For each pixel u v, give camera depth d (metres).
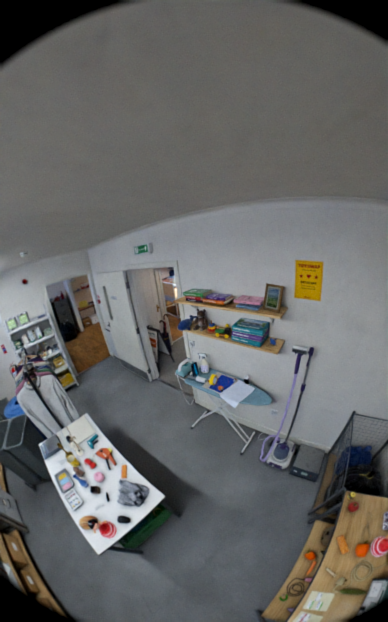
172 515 1.202
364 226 0.879
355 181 0.560
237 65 0.115
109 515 0.704
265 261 1.403
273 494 1.340
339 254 1.057
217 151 0.455
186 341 2.302
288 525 0.988
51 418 1.314
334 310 1.213
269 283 1.453
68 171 0.366
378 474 0.791
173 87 0.164
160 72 0.121
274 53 0.078
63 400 1.460
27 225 0.661
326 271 1.155
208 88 0.175
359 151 0.315
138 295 2.788
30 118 0.105
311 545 0.645
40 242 1.192
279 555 0.720
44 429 1.226
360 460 1.123
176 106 0.223
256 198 1.123
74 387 3.070
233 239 1.485
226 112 0.255
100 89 0.123
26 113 0.089
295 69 0.103
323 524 0.788
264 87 0.164
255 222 1.321
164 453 1.930
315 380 1.492
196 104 0.223
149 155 0.428
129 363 3.470
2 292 1.971
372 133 0.207
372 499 0.537
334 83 0.107
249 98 0.202
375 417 1.199
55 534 0.674
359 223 0.892
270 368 1.741
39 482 1.121
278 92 0.173
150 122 0.264
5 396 2.046
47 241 1.267
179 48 0.076
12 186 0.277
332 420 1.498
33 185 0.341
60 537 0.668
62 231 1.121
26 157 0.203
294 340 1.496
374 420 1.210
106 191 0.645
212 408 2.542
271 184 0.802
